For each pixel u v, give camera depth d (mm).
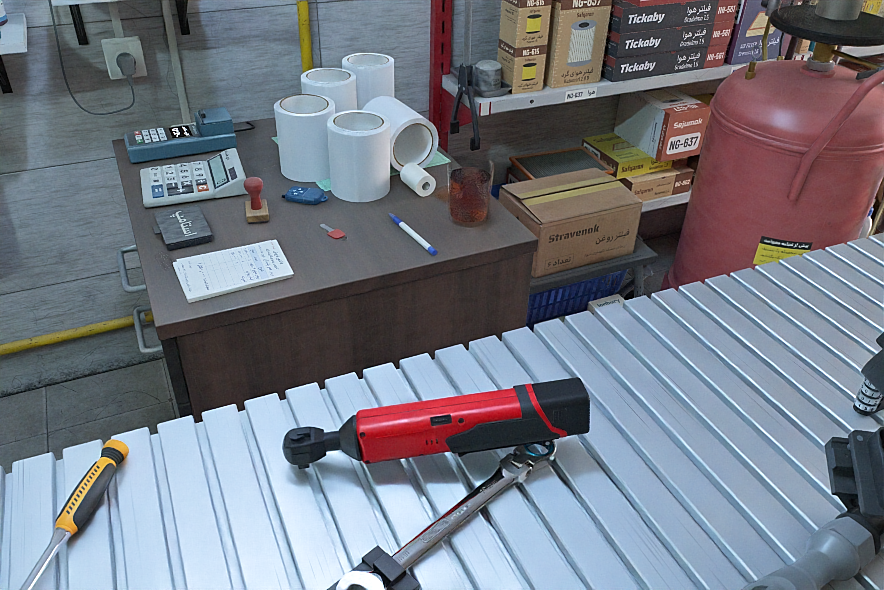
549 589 572
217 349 1011
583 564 591
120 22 1494
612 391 757
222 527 625
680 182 2129
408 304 1114
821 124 1518
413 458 677
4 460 1674
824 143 1482
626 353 808
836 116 1438
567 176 1651
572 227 1524
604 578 581
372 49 1757
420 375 770
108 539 599
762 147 1584
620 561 608
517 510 632
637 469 673
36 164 1579
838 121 1437
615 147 2118
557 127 2116
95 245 1730
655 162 2094
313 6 1645
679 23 1816
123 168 1310
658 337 840
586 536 613
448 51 1814
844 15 1524
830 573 558
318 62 1719
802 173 1545
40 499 629
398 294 1095
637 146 2117
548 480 660
